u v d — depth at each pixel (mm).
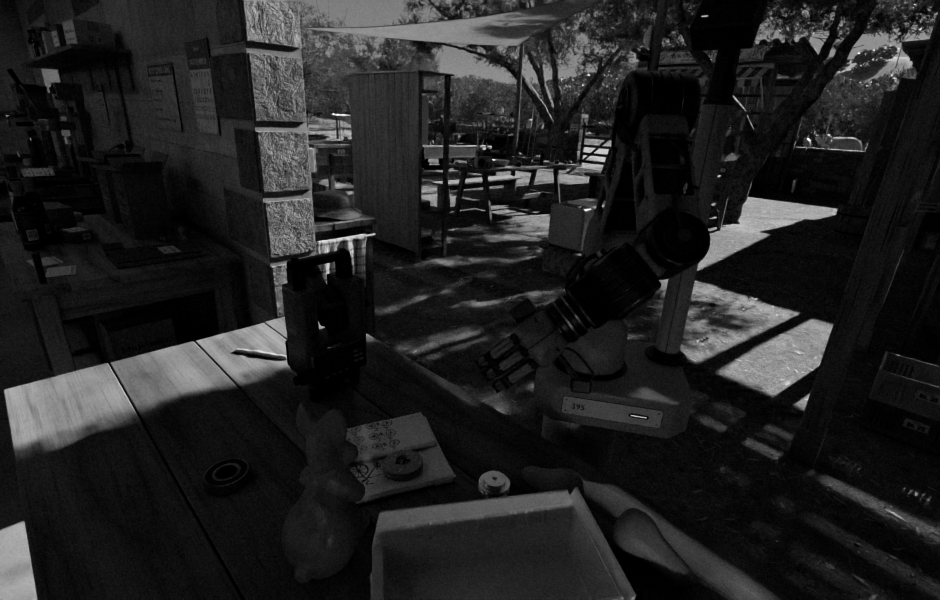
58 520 715
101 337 2120
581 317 596
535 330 594
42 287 1582
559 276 4523
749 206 9105
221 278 2022
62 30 2872
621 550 689
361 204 5200
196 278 1965
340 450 629
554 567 674
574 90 48022
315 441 608
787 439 2292
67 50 2575
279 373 1137
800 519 1821
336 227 2402
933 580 1598
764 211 8620
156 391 1045
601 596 603
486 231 6148
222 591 622
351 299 1030
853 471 2096
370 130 4787
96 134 3830
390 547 646
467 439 937
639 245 598
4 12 5504
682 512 1828
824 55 7042
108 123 3383
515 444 929
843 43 5875
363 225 2517
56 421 933
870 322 3178
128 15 2504
